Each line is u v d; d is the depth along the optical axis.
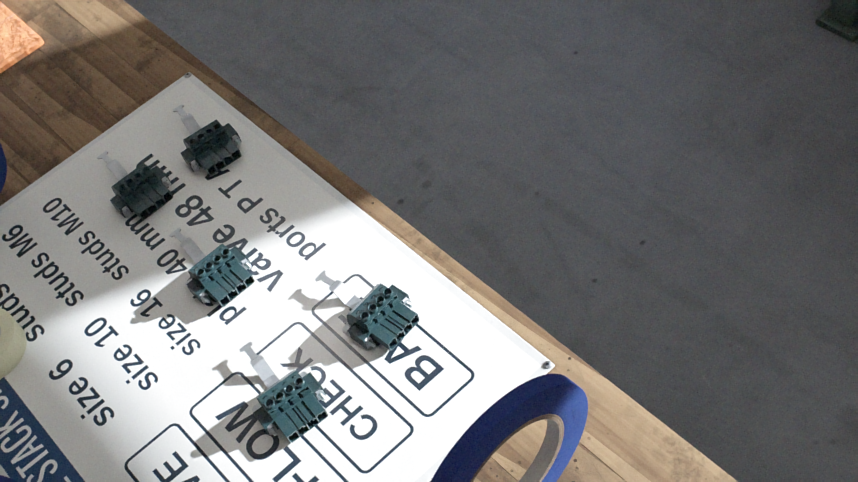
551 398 0.595
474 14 2.216
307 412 0.717
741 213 1.811
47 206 0.889
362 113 2.107
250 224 0.838
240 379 0.756
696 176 1.873
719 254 1.772
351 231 0.816
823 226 1.768
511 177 1.946
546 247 1.842
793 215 1.791
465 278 0.775
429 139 2.035
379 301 0.751
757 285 1.725
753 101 1.949
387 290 0.751
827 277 1.711
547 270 1.814
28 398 0.779
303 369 0.752
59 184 0.901
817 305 1.685
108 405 0.763
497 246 1.862
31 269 0.851
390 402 0.724
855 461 1.530
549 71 2.083
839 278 1.706
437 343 0.744
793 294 1.704
